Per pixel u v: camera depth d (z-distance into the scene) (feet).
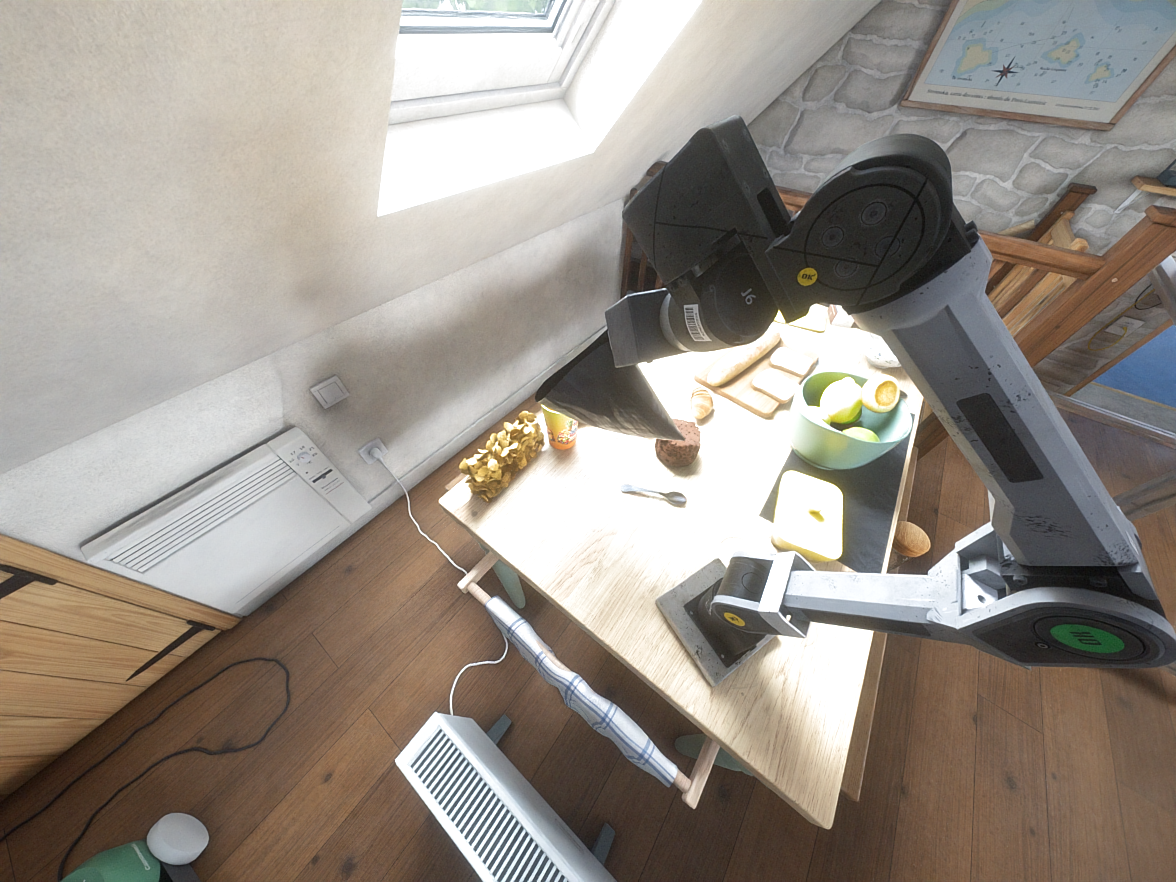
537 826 2.249
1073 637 0.700
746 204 0.595
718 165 0.582
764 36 3.756
